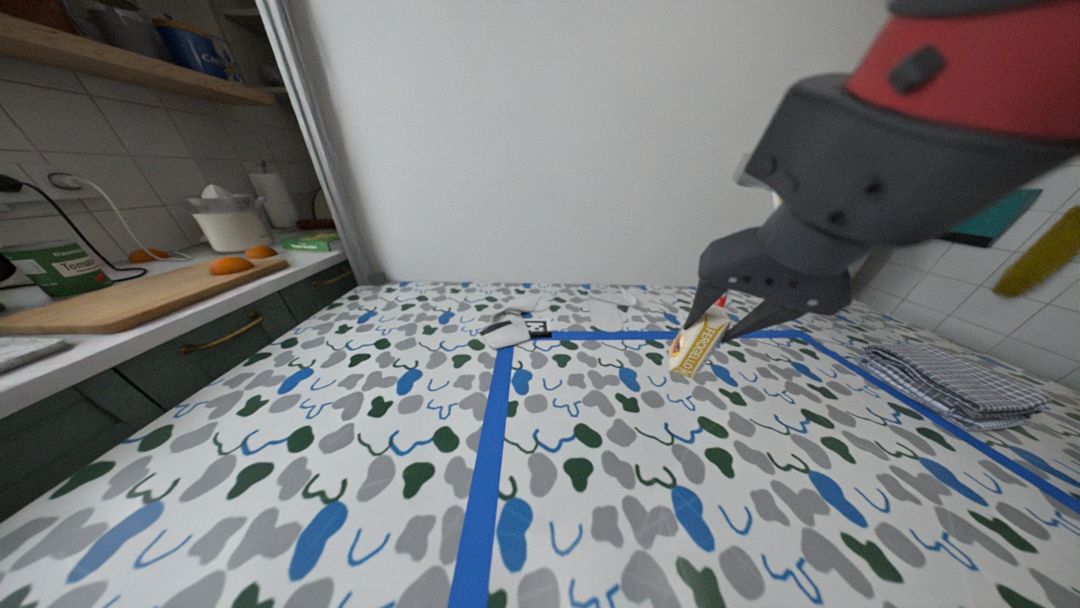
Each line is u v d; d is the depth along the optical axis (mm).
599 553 224
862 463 306
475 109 556
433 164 610
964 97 67
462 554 218
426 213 671
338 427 322
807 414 377
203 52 650
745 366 480
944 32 66
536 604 192
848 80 99
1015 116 63
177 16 675
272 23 428
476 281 792
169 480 248
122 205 599
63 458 285
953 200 83
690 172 660
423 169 614
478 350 490
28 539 195
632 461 306
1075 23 50
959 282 870
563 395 399
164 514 222
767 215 738
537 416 361
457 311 623
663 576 210
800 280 158
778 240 146
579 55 517
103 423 321
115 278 499
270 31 430
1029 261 684
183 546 203
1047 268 663
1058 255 647
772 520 249
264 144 953
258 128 926
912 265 999
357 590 192
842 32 512
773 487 279
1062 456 316
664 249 777
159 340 353
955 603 192
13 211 453
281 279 549
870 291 1145
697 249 784
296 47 461
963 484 281
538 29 489
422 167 611
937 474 293
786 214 139
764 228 159
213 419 316
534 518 247
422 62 504
